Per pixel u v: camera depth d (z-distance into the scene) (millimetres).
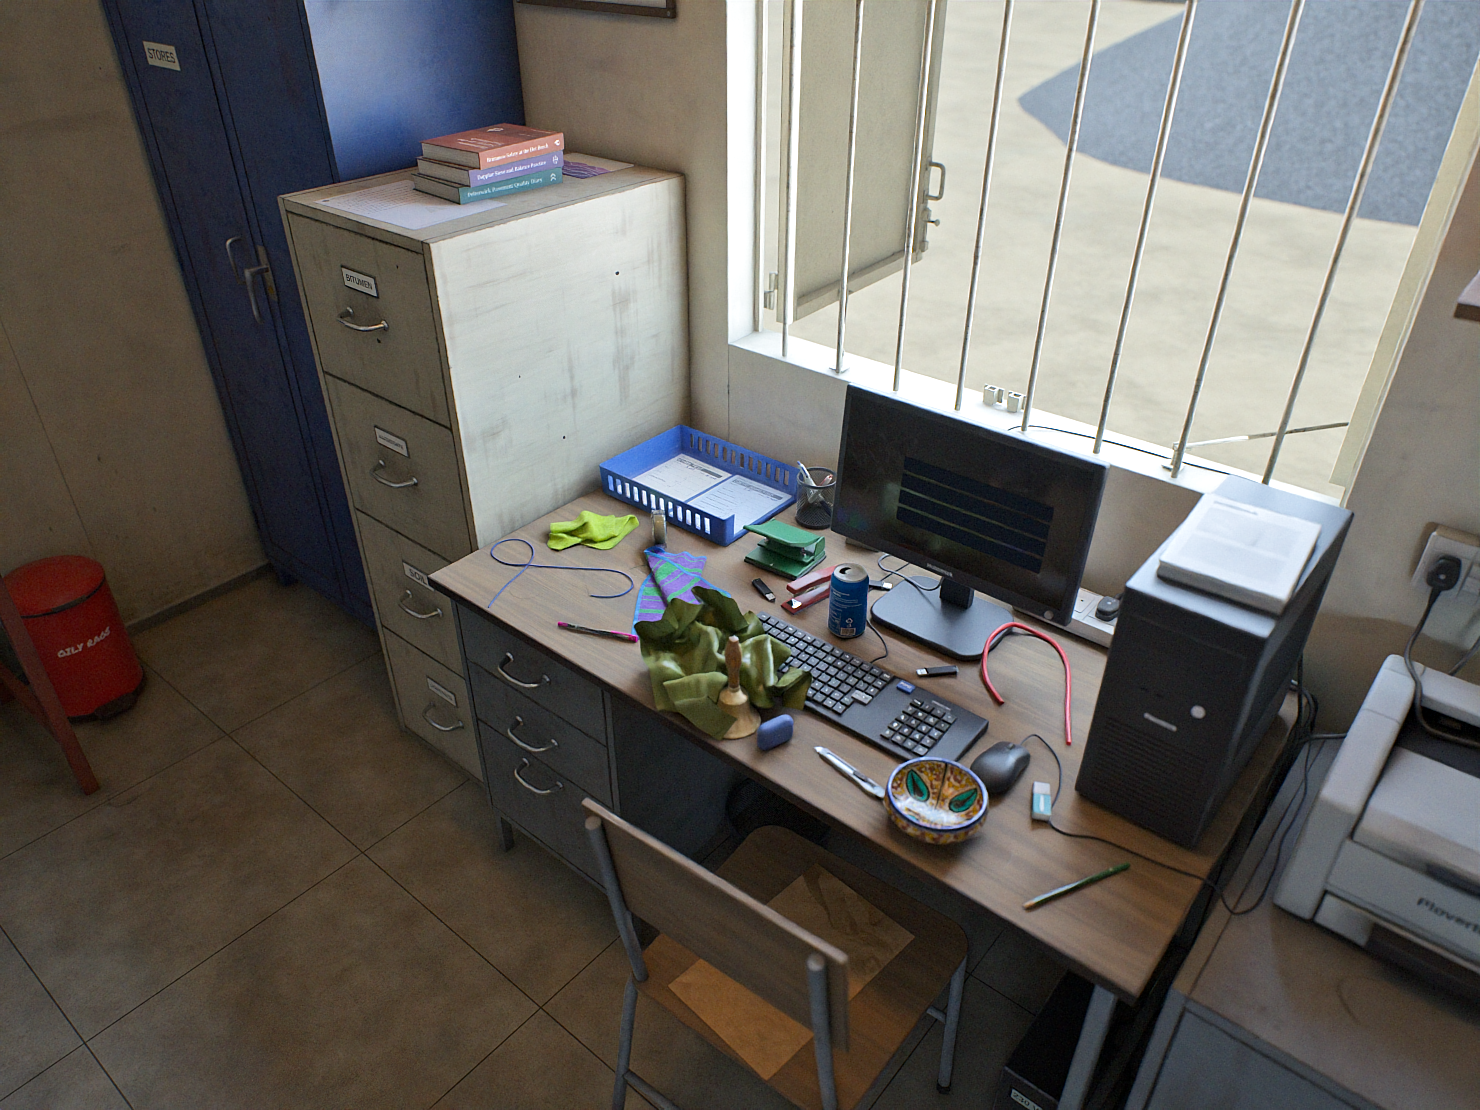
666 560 1942
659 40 2008
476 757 2461
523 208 1888
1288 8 7718
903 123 2439
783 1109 1862
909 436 1683
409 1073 1918
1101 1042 1360
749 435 2305
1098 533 1845
